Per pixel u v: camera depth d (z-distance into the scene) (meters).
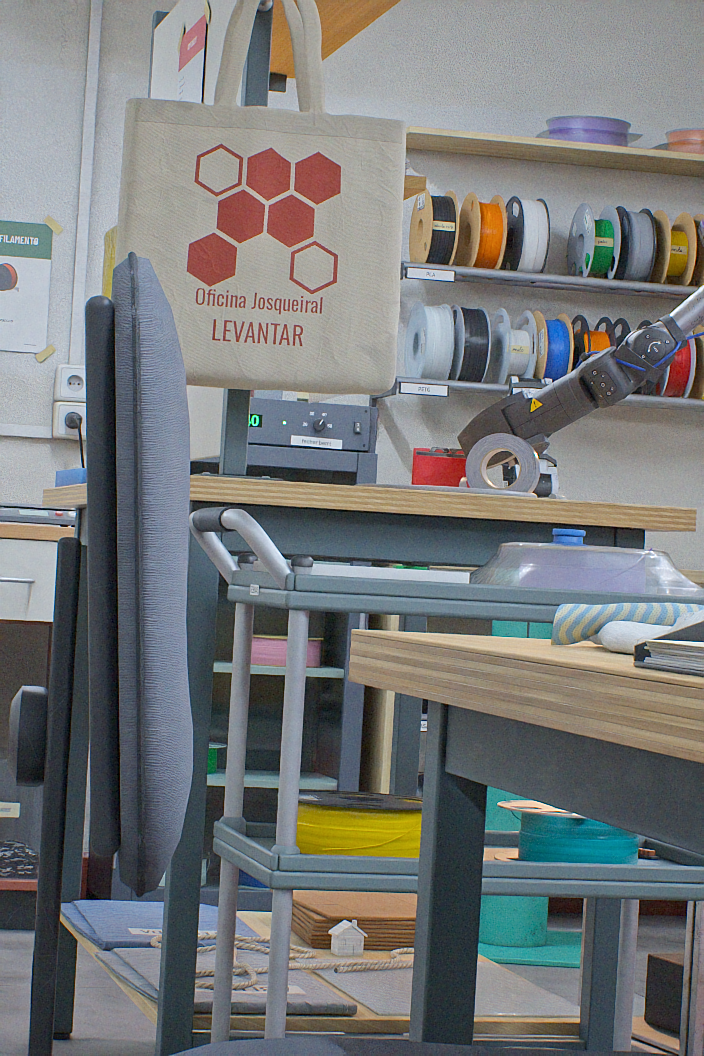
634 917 3.386
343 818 3.081
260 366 3.233
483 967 3.948
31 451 6.143
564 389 3.882
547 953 5.627
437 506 3.364
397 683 1.907
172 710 1.415
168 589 1.413
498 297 6.405
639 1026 3.924
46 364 6.151
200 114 3.222
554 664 1.557
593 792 1.644
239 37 3.235
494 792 5.722
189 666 3.340
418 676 1.851
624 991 3.383
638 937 6.061
